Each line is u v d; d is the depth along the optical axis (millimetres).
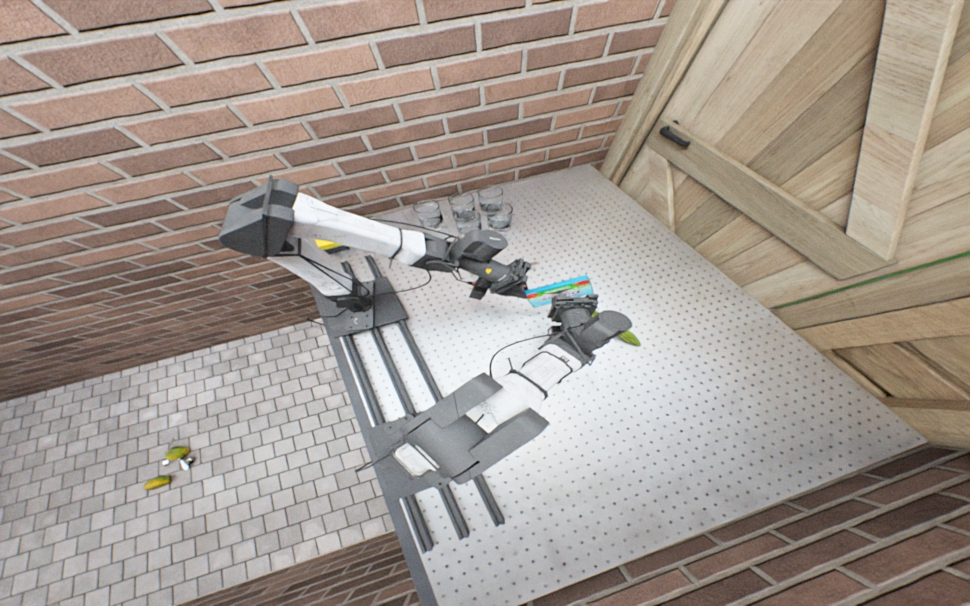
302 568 1093
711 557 565
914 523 505
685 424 598
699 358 662
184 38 466
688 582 525
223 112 577
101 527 1240
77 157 578
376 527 1201
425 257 463
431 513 544
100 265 852
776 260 782
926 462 646
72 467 1357
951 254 517
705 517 525
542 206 909
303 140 676
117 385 1538
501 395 274
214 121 588
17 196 614
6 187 592
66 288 899
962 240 499
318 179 789
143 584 1145
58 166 583
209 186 717
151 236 807
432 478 541
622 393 633
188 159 642
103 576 1162
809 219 655
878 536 501
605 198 914
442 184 943
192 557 1182
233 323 1435
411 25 533
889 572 437
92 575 1165
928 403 620
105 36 440
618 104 842
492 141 837
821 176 615
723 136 740
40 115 503
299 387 1493
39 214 662
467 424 273
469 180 961
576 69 705
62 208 664
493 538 523
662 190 963
